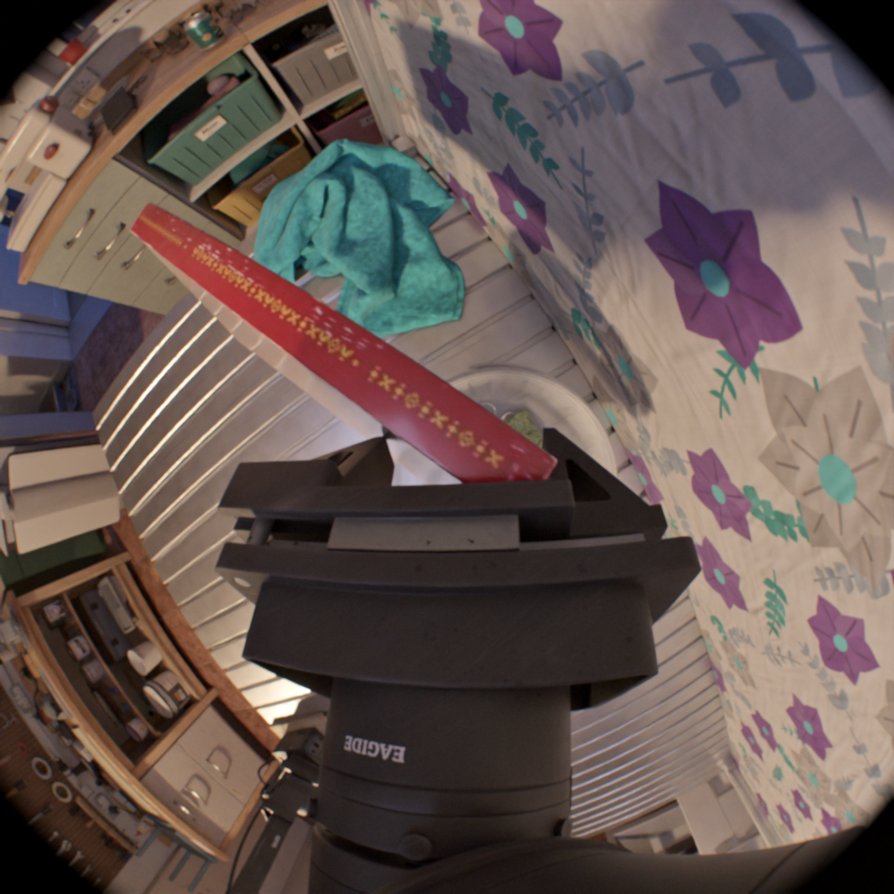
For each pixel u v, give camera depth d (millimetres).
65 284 627
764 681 264
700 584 402
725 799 470
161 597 1460
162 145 641
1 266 759
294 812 327
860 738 70
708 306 165
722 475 244
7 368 921
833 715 117
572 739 509
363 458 114
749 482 207
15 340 936
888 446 71
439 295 461
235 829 855
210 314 497
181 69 352
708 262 143
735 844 290
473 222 457
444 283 458
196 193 789
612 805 521
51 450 737
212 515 535
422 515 79
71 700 627
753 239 104
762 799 290
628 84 96
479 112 228
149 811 640
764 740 280
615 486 106
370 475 119
